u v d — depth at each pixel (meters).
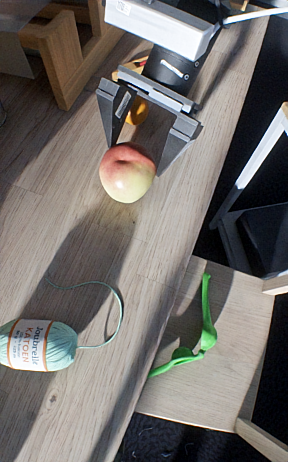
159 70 0.282
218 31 0.267
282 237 0.923
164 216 0.403
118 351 0.341
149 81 0.285
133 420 0.953
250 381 0.594
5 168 0.433
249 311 0.647
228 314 0.645
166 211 0.406
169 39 0.202
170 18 0.189
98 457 0.299
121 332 0.349
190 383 0.595
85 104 0.477
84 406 0.319
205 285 0.649
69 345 0.299
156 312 0.357
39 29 0.366
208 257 1.160
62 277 0.373
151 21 0.197
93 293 0.365
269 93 1.485
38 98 0.484
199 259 0.691
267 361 1.018
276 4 1.710
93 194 0.416
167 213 0.405
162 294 0.365
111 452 0.301
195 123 0.288
